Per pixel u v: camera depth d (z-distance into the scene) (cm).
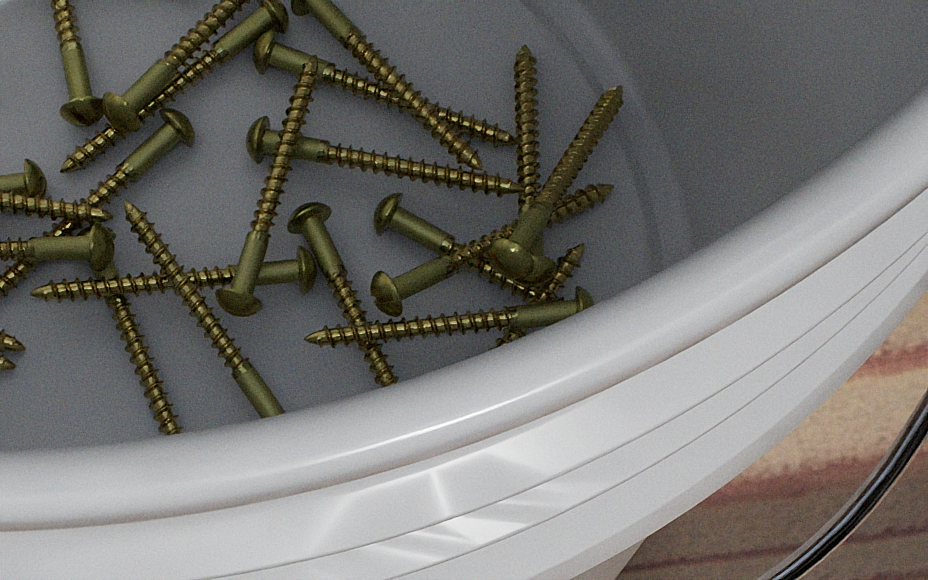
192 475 23.0
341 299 60.4
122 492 23.0
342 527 26.4
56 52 63.0
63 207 60.6
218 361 61.1
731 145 56.7
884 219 23.9
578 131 62.3
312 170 62.2
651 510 32.2
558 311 59.3
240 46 62.2
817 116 48.4
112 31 63.1
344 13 63.1
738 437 32.4
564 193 60.2
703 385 26.7
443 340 61.1
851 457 60.9
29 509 23.0
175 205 62.1
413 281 59.6
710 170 59.0
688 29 57.8
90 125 62.6
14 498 23.0
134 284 60.1
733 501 60.7
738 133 55.9
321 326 61.3
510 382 23.2
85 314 61.4
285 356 61.1
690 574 60.3
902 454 34.3
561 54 62.8
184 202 62.1
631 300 23.4
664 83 60.9
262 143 61.5
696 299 23.3
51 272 61.7
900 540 60.4
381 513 26.4
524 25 63.0
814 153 48.2
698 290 23.3
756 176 54.4
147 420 60.8
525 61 62.2
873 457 60.9
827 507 60.7
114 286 60.2
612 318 23.3
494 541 29.2
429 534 29.1
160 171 62.3
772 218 23.6
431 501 26.4
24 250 60.5
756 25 53.1
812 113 48.9
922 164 23.6
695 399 26.7
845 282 26.9
